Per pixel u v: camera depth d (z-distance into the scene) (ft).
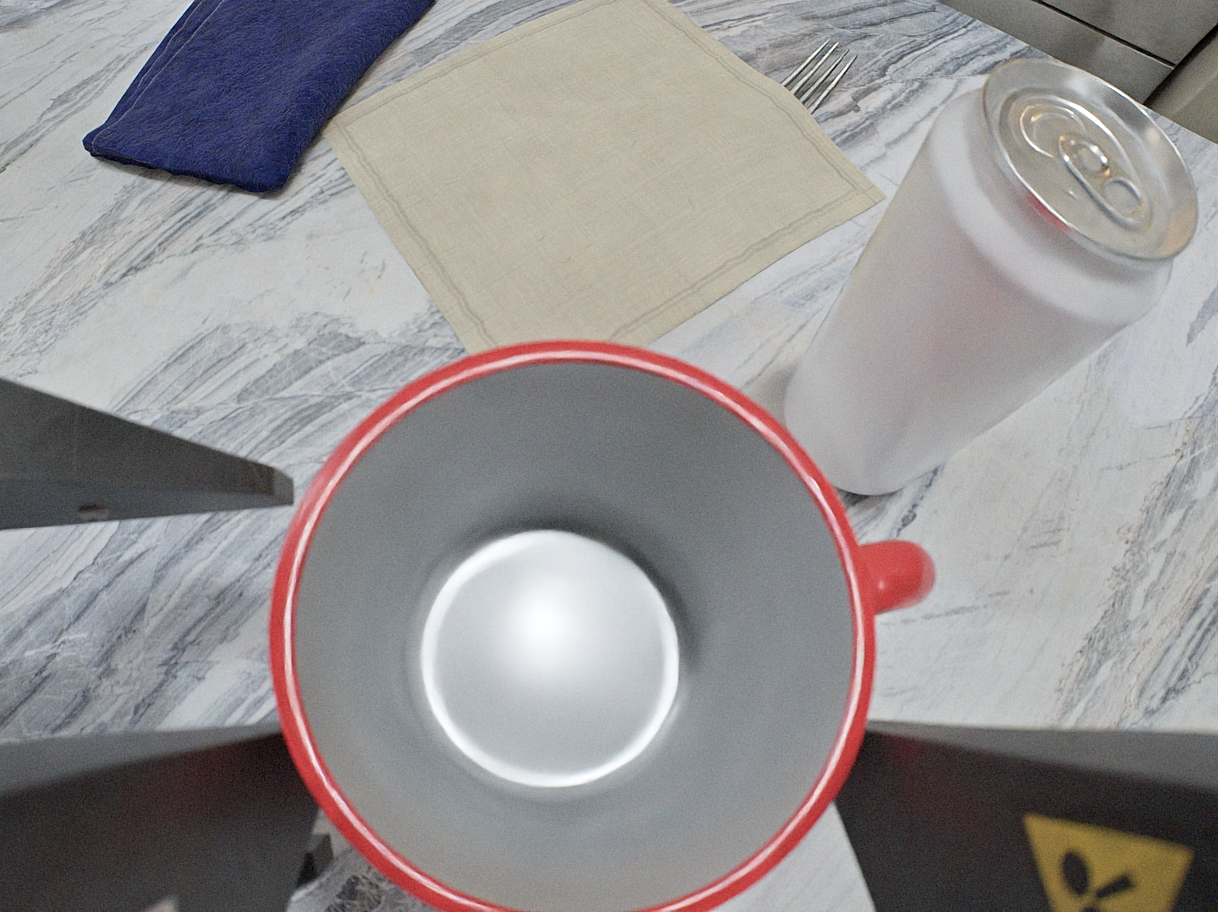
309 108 0.962
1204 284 1.008
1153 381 0.940
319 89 0.971
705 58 1.085
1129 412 0.921
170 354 0.901
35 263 0.949
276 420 0.875
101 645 0.773
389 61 1.077
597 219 0.963
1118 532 0.864
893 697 0.795
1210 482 0.892
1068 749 0.172
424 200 0.978
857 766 0.296
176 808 0.174
